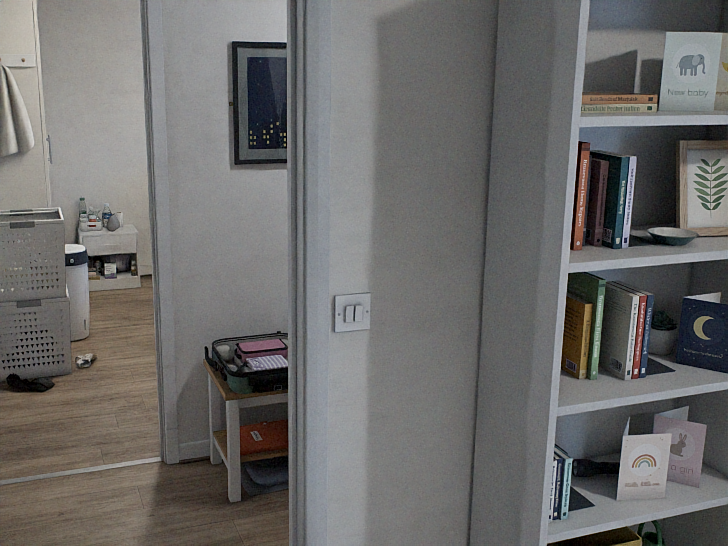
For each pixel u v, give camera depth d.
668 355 2.146
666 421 2.119
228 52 3.378
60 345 4.615
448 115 1.913
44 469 3.624
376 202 1.900
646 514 1.990
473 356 2.091
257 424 3.677
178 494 3.442
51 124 6.190
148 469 3.640
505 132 1.886
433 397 2.077
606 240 1.895
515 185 1.864
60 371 4.654
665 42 1.848
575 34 1.626
